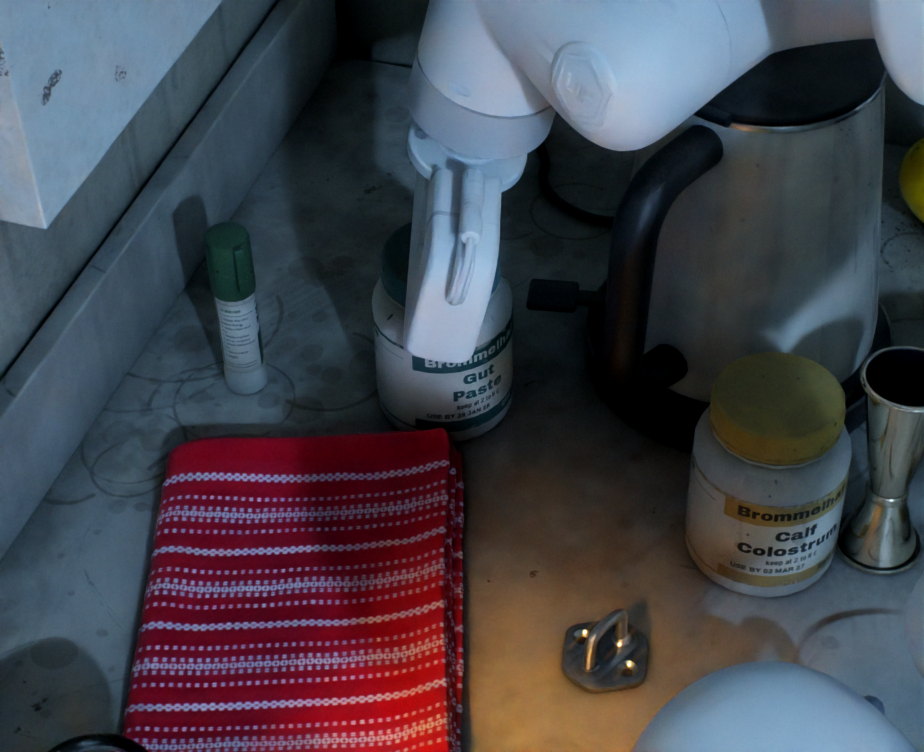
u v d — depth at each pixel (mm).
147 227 1110
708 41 809
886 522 981
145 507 1045
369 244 1211
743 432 916
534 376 1115
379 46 1385
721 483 939
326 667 945
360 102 1329
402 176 1264
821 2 849
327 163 1277
